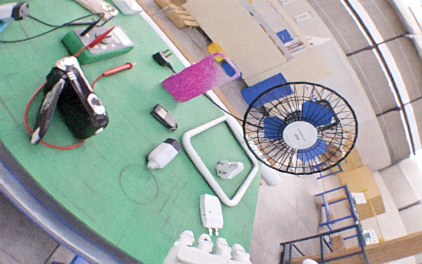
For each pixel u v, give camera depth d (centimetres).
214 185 49.7
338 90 778.1
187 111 58.7
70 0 37.5
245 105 416.2
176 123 51.5
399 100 1505.9
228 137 71.2
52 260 70.3
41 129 20.5
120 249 26.0
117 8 53.3
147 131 42.7
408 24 1139.6
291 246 244.0
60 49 32.0
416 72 1389.2
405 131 1670.8
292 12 1364.8
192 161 49.9
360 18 1240.0
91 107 26.2
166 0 323.2
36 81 26.2
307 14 1350.5
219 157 60.5
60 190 23.5
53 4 32.6
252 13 391.2
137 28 57.6
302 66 421.3
